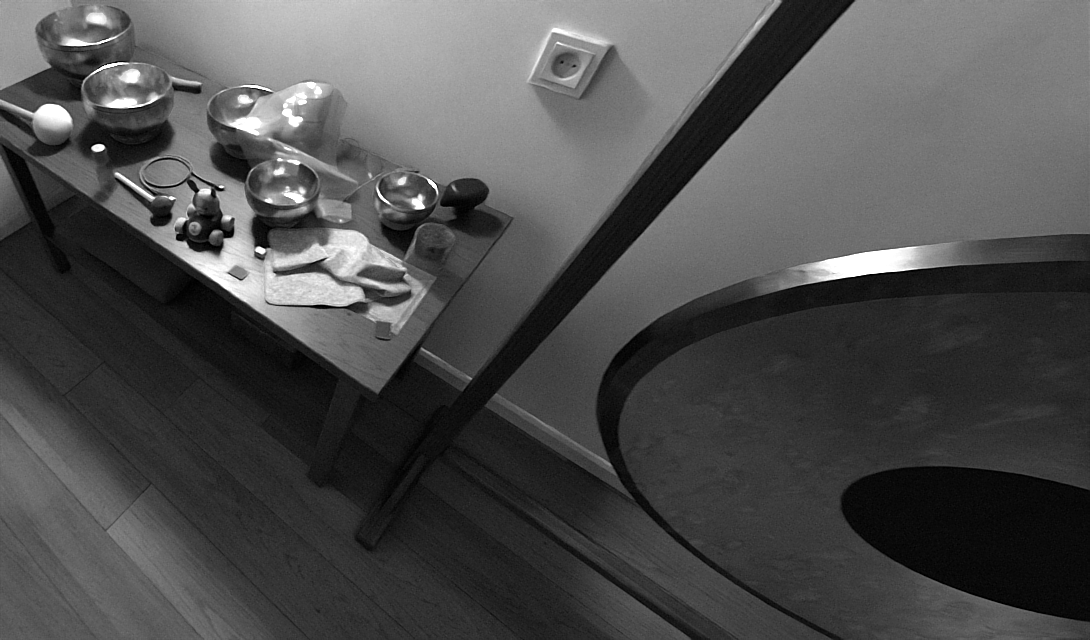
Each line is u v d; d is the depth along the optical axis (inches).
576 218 35.51
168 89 40.87
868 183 24.75
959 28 20.33
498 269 42.63
